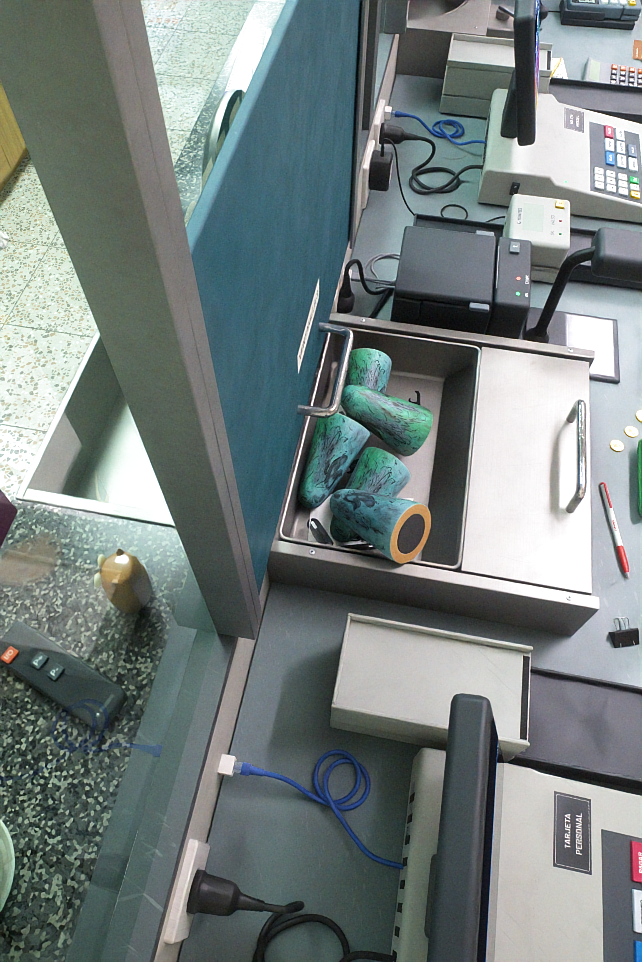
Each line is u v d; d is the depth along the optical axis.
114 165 0.241
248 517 0.589
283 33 0.437
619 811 0.704
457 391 0.999
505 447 0.884
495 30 1.517
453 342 0.976
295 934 0.689
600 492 0.956
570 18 1.597
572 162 1.248
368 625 0.754
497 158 1.224
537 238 1.105
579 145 1.278
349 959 0.663
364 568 0.793
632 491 0.957
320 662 0.831
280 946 0.684
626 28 1.597
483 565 0.798
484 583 0.782
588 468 0.868
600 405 1.035
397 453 0.972
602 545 0.914
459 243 1.021
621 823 0.698
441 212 1.257
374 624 0.755
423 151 1.357
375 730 0.754
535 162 1.219
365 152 1.165
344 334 0.832
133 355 0.333
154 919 0.579
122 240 0.270
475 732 0.485
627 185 1.237
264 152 0.436
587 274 1.150
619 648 0.842
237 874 0.716
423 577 0.786
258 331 0.506
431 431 0.992
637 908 0.658
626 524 0.931
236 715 0.797
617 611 0.867
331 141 0.695
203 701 0.672
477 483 0.855
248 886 0.711
